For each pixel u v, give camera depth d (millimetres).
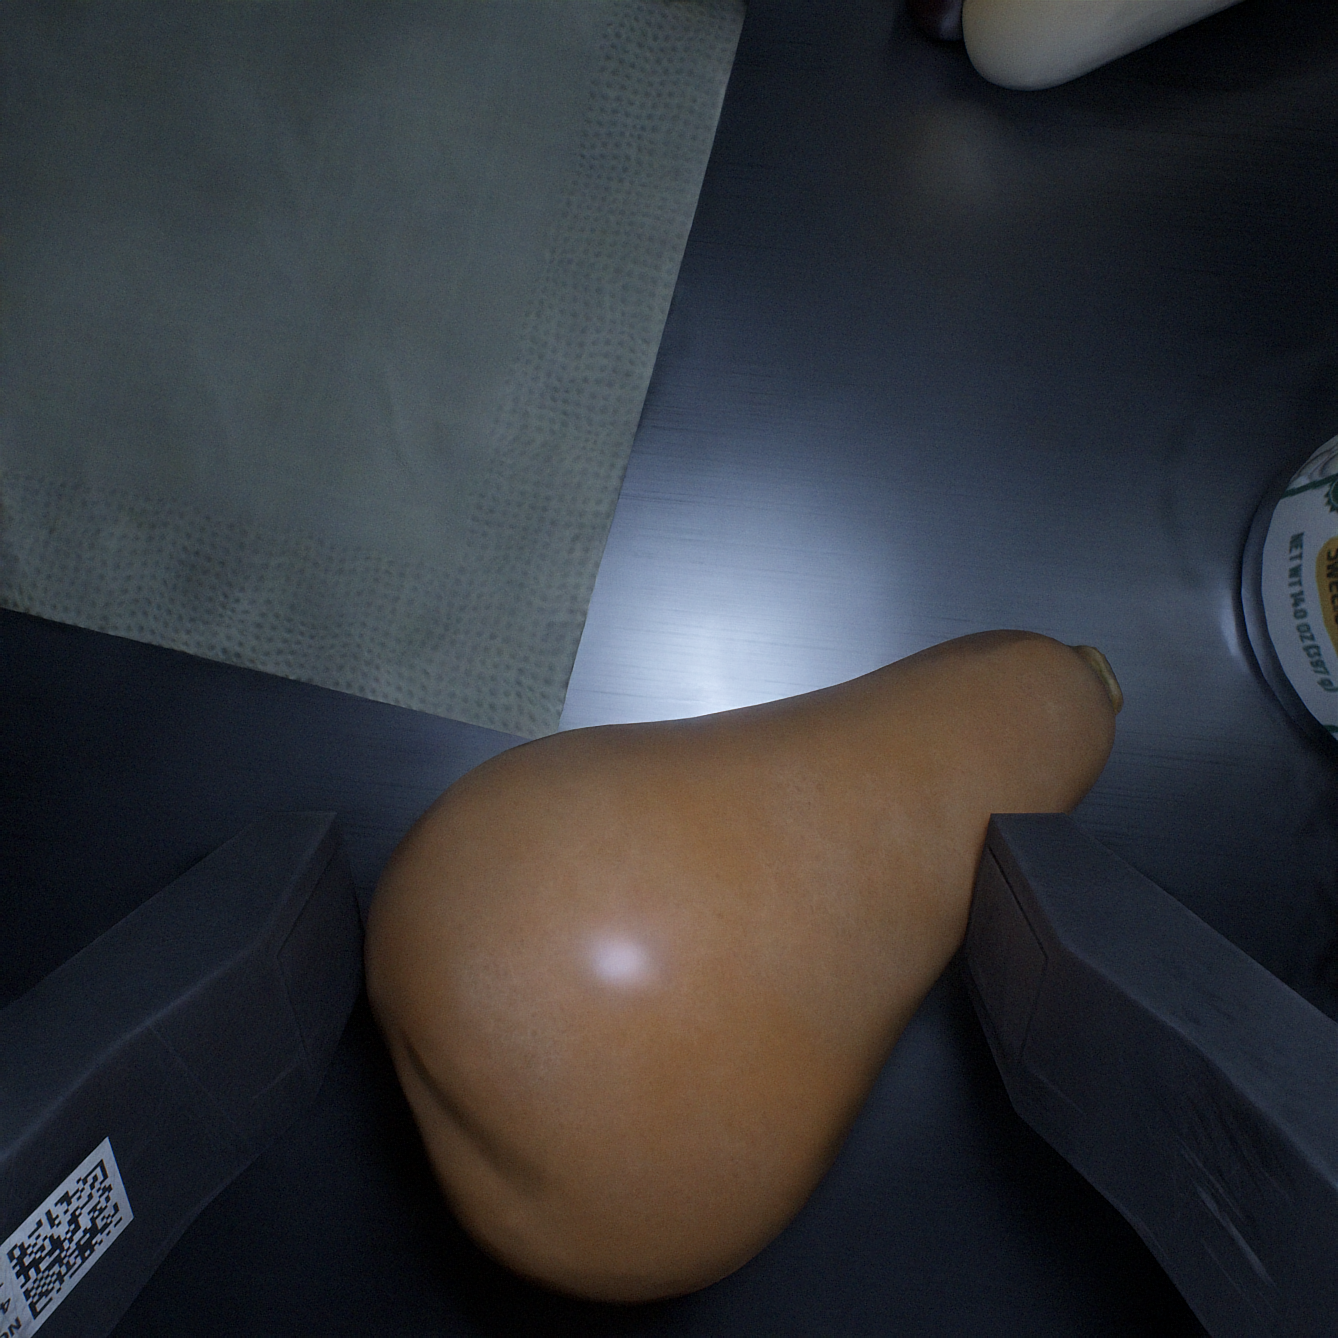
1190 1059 70
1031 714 114
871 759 105
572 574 151
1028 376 155
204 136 162
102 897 145
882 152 161
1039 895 84
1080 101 162
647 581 151
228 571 151
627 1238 79
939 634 149
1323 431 153
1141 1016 73
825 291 158
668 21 164
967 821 104
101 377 156
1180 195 159
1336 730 139
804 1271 136
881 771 103
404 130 162
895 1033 97
